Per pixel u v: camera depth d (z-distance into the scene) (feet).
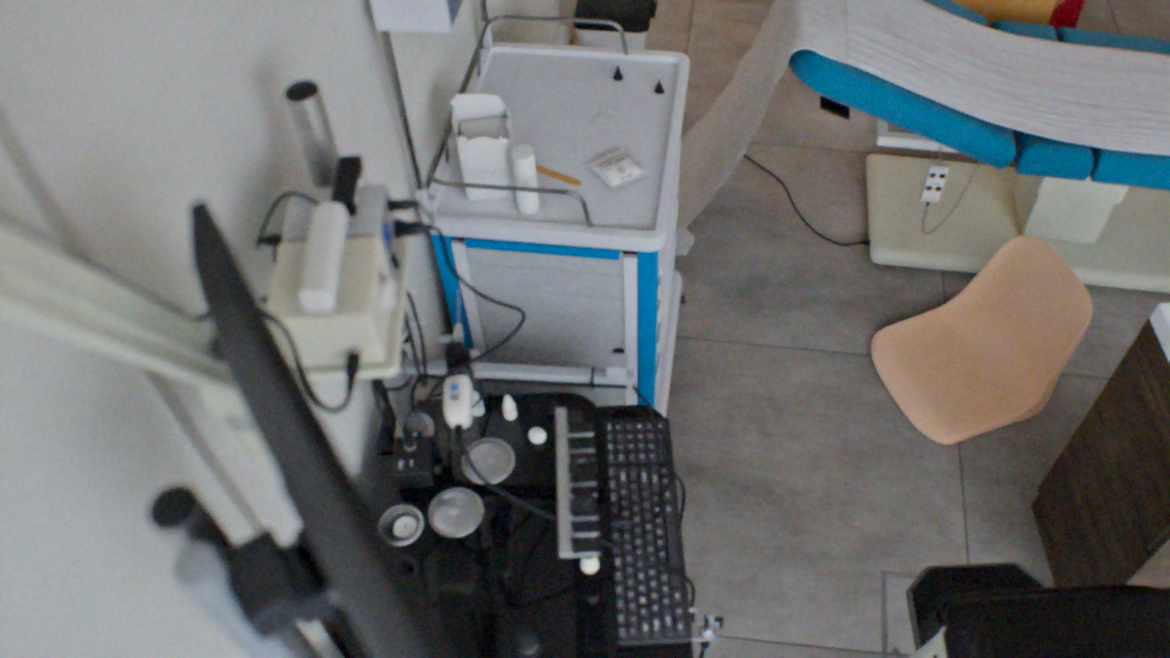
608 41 10.872
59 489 2.850
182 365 2.881
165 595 3.533
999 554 8.154
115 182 3.157
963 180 10.694
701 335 9.751
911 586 7.163
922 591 7.112
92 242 3.065
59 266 2.134
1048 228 9.972
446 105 6.982
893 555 8.200
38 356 2.704
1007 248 8.964
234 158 3.975
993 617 5.379
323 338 3.635
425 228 4.099
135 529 3.301
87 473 2.994
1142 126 8.468
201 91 3.645
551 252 6.423
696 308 9.969
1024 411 8.834
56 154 2.827
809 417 9.104
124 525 3.229
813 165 11.248
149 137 3.329
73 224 2.954
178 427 3.552
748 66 9.803
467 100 6.314
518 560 5.296
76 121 2.905
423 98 6.433
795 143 11.496
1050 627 5.309
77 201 2.961
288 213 3.895
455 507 5.455
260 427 2.310
